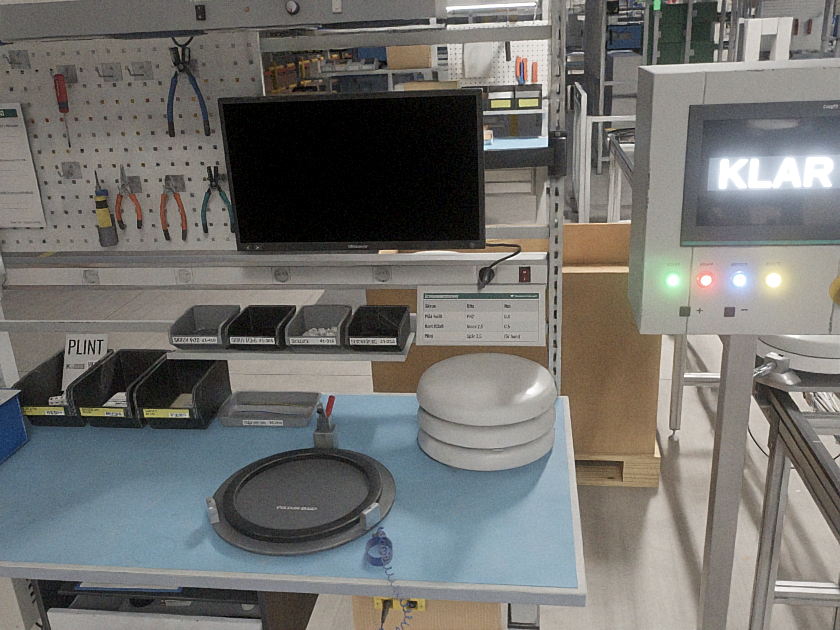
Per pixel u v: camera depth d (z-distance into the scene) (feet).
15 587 5.186
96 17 4.577
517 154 5.706
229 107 5.350
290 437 6.068
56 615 5.180
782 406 6.510
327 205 5.505
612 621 8.379
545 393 5.465
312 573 4.546
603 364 10.238
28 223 6.528
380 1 4.349
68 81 6.144
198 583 4.603
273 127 5.360
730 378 4.912
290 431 6.158
